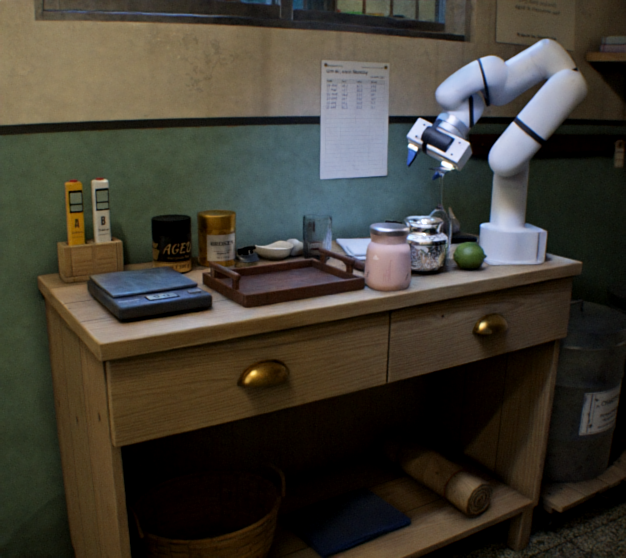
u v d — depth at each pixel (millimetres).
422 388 2146
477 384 1982
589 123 2299
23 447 1551
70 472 1523
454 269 1572
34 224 1460
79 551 1590
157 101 1539
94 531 1396
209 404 1228
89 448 1312
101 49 1449
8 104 1377
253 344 1247
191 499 1678
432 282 1462
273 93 1681
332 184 1824
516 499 1849
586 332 1890
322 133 1773
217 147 1637
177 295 1238
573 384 1924
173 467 1757
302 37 1686
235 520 1701
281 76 1681
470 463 2042
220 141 1638
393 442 1995
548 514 1957
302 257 1668
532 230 1631
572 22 2155
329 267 1492
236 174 1678
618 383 1977
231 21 1604
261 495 1670
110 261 1462
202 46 1563
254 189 1712
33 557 1619
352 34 1755
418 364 1465
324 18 1776
